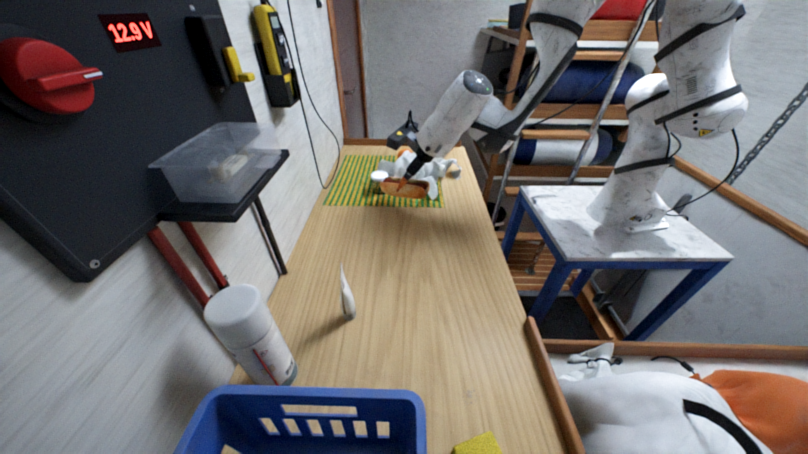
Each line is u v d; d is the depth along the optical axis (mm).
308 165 808
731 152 1273
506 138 617
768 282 843
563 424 399
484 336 524
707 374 671
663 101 658
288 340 513
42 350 222
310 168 825
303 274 638
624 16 1016
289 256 690
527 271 1764
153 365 321
